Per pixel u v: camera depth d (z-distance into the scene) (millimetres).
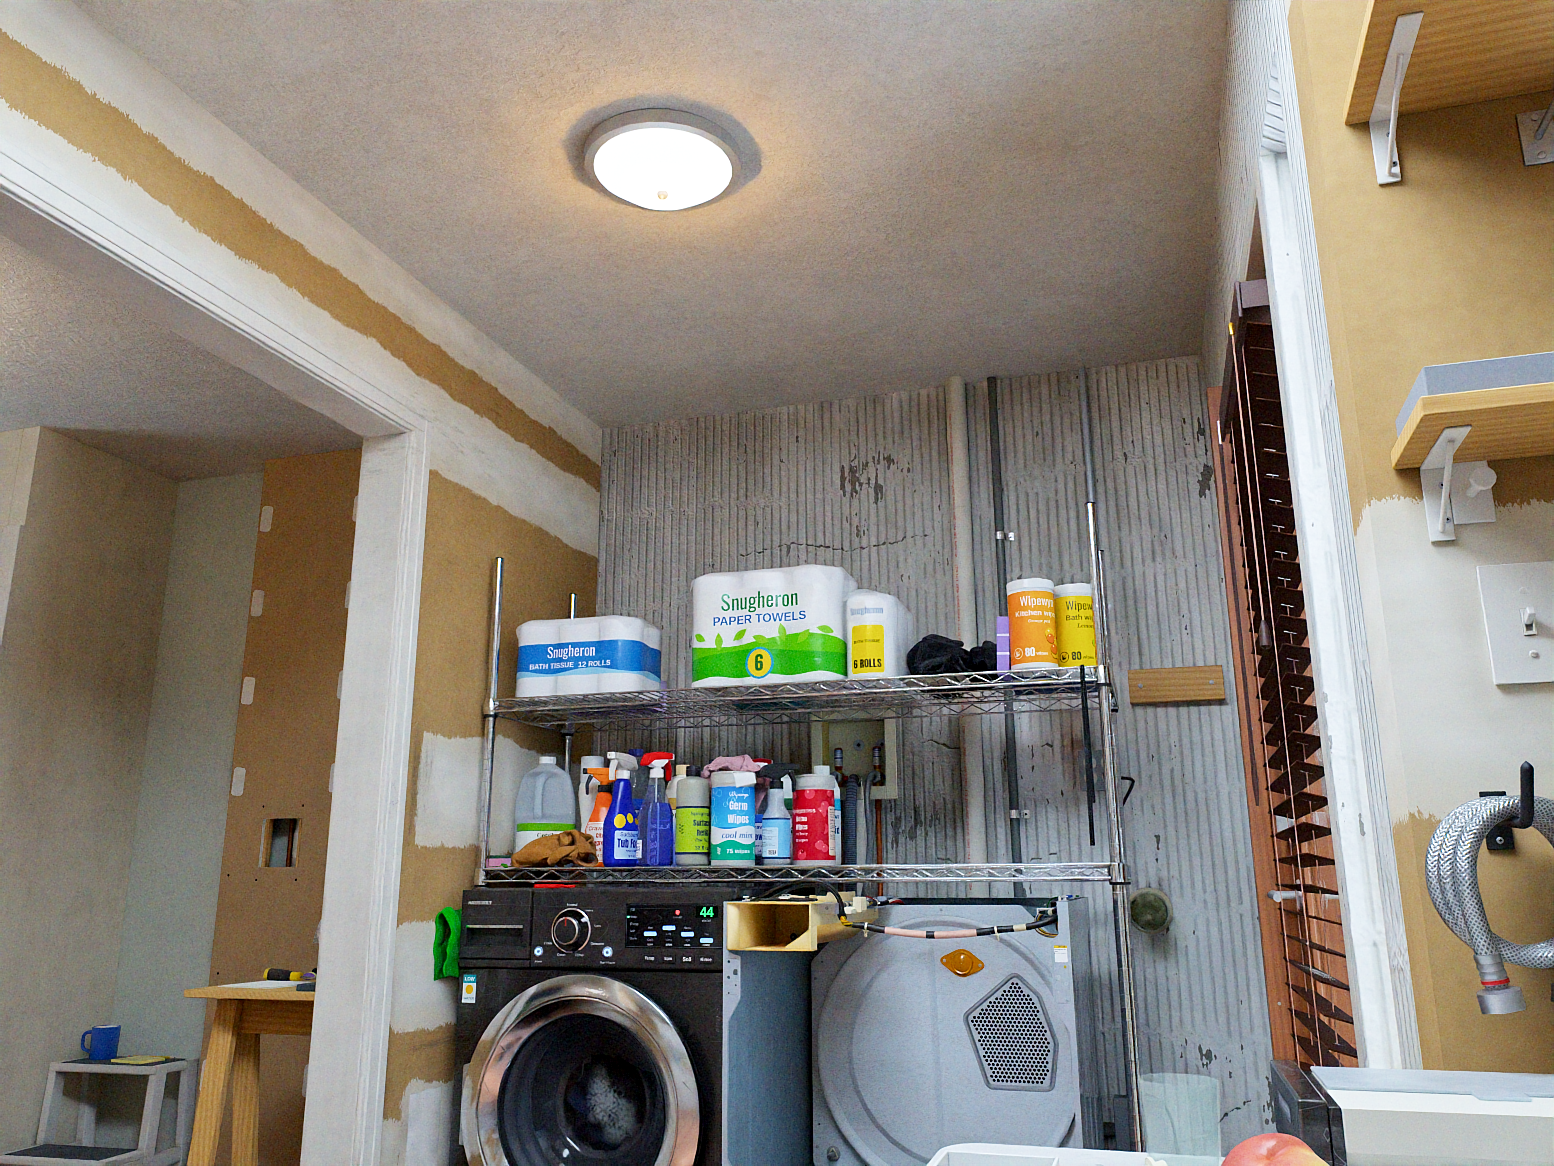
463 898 2841
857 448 3639
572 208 2646
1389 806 1201
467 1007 2785
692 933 2651
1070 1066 2705
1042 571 3380
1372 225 1245
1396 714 1130
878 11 2052
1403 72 1189
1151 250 2833
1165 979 3038
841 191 2586
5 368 3450
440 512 2973
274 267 2455
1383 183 1250
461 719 2990
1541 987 1045
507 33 2101
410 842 2747
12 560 3751
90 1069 3647
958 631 3352
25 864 3704
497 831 3112
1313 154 1330
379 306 2795
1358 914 1514
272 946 3723
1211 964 3015
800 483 3669
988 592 3412
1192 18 2072
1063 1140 2684
